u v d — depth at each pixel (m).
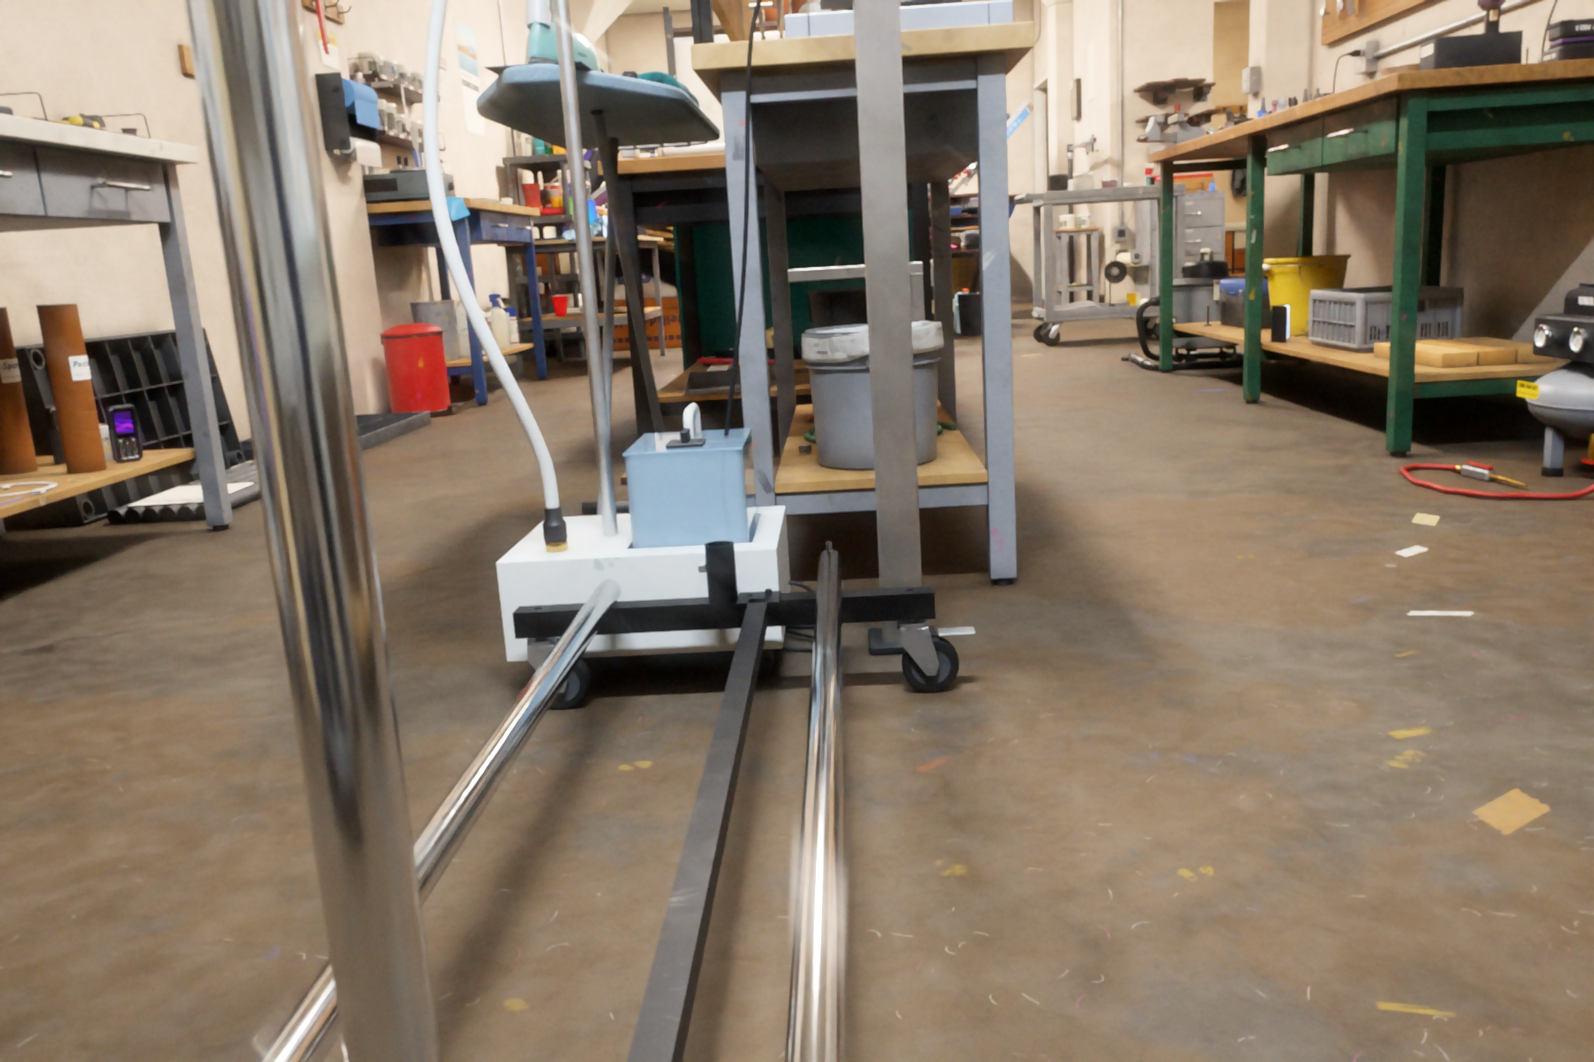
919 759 1.456
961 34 1.956
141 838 1.372
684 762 1.488
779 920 1.121
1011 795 1.347
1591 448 2.699
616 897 1.179
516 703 1.217
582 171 1.744
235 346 4.580
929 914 1.116
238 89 0.373
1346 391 4.437
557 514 1.755
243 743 1.639
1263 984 0.984
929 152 2.160
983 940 1.069
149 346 3.752
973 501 2.148
